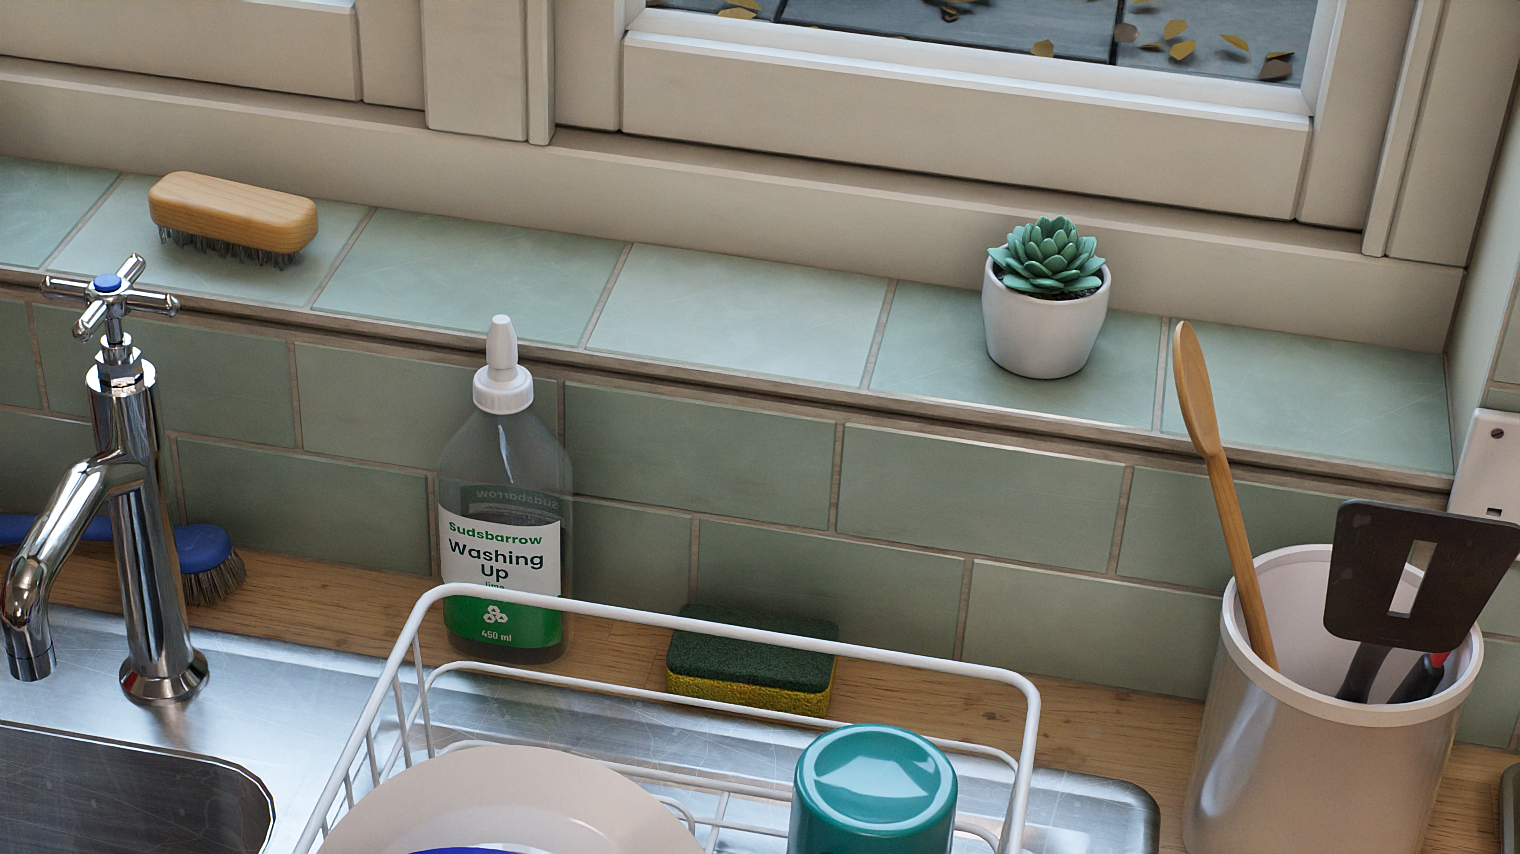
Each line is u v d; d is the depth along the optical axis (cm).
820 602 128.0
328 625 129.3
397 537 131.3
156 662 122.2
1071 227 118.2
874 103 125.0
